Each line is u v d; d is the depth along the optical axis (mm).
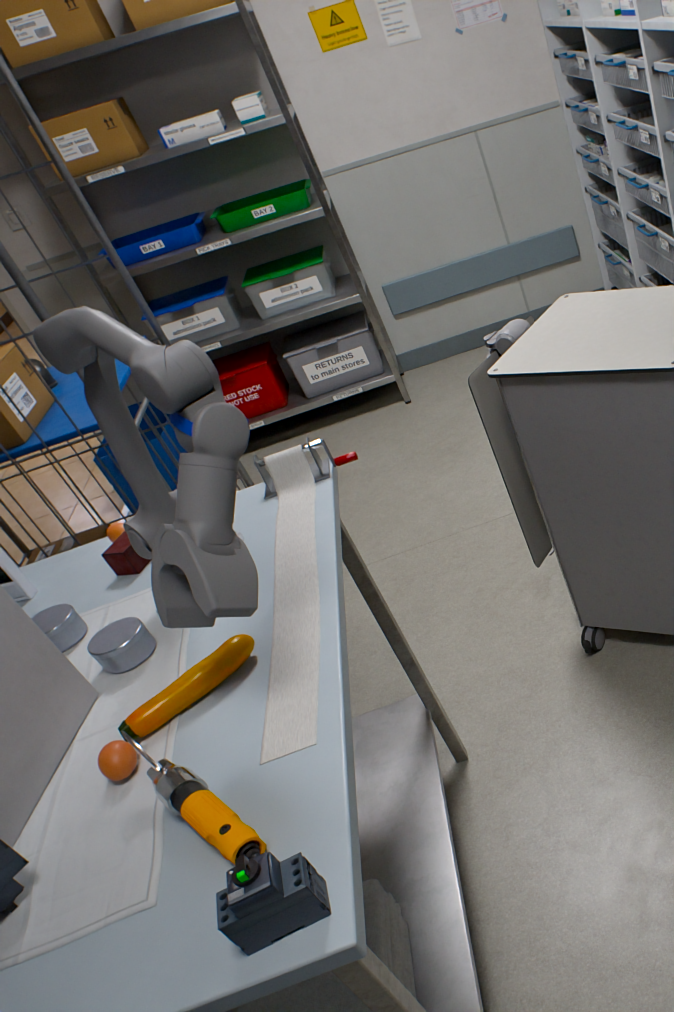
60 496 3988
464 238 3945
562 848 1814
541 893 1739
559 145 3826
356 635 2582
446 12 3393
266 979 773
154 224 3526
